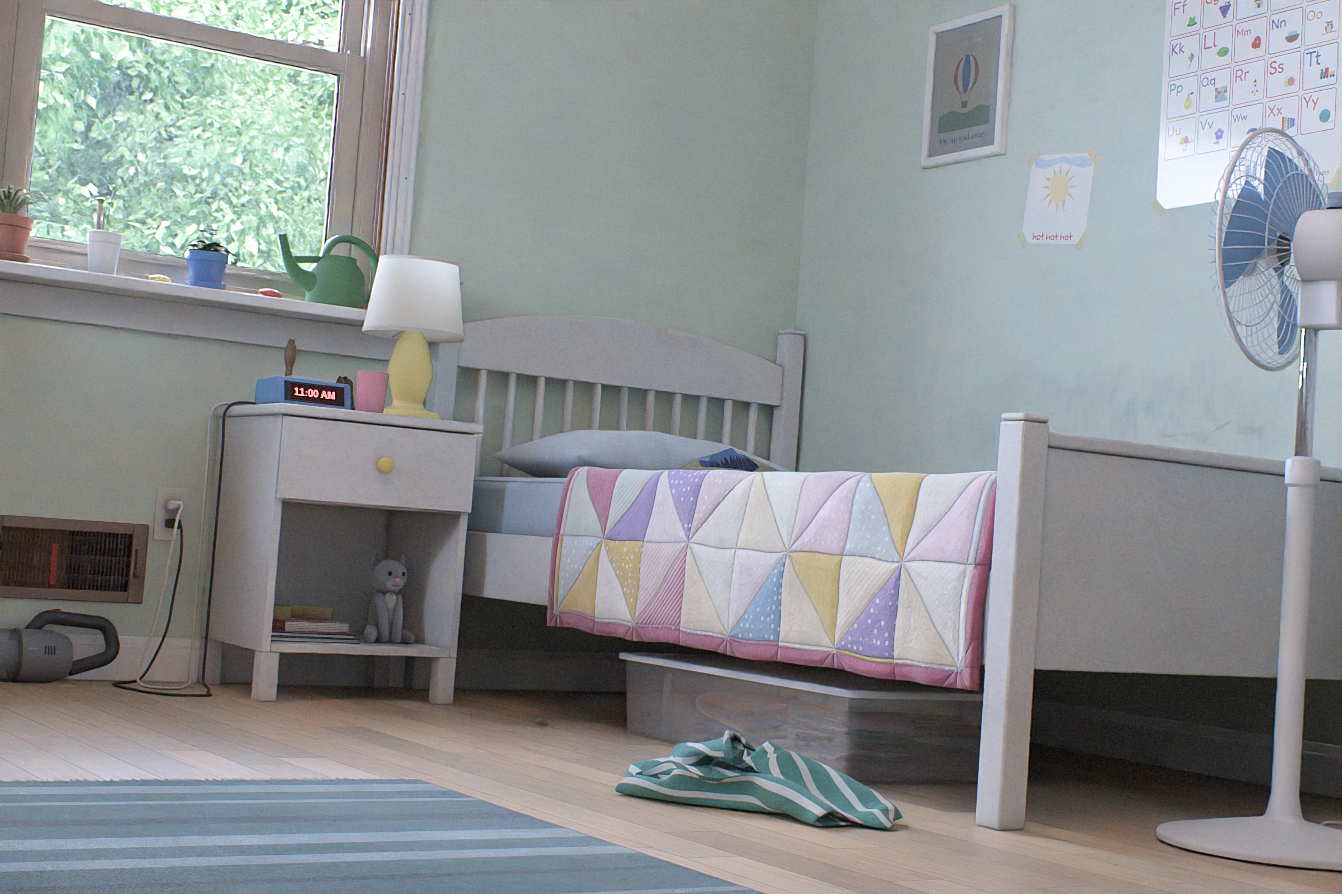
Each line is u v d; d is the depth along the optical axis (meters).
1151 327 3.993
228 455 4.106
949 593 2.865
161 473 4.129
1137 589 2.902
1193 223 3.923
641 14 4.797
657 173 4.820
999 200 4.424
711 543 3.417
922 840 2.586
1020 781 2.753
